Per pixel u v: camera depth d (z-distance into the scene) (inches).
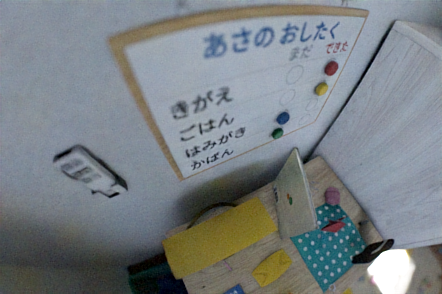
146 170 12.31
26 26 3.25
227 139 12.83
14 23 2.97
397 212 16.03
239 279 17.44
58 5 3.42
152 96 7.28
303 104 13.87
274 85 10.39
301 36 8.06
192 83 7.74
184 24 5.52
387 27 11.05
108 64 5.78
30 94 4.77
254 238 13.45
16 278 12.93
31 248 12.64
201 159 13.36
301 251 18.80
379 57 12.66
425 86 9.90
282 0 6.60
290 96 12.11
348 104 18.32
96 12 4.20
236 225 13.90
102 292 27.41
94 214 13.54
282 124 13.83
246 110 11.15
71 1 3.55
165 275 40.91
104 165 9.66
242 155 17.70
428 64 9.00
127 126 8.57
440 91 8.90
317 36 8.46
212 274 17.77
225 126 11.49
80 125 7.04
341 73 13.89
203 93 8.51
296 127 16.82
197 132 10.67
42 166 7.33
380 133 15.73
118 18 4.71
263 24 6.73
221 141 12.68
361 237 19.04
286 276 17.39
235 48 7.21
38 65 4.30
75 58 4.92
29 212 9.08
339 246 18.75
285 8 6.47
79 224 13.62
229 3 5.96
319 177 24.11
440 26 15.41
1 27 2.78
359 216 20.65
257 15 6.33
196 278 17.51
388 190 16.67
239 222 14.04
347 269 17.10
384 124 14.94
